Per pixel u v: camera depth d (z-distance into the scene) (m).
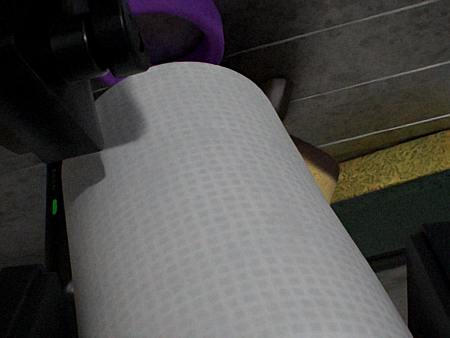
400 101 0.386
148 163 0.114
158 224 0.102
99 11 0.094
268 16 0.325
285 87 0.358
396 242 0.450
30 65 0.088
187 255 0.095
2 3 0.096
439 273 0.096
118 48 0.095
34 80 0.091
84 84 0.106
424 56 0.358
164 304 0.090
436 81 0.375
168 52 0.338
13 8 0.093
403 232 0.440
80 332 0.106
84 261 0.111
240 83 0.141
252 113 0.130
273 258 0.093
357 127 0.402
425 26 0.340
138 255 0.100
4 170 0.403
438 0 0.326
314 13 0.326
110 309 0.097
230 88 0.136
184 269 0.093
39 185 0.419
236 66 0.349
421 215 0.424
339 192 0.419
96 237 0.110
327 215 0.110
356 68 0.360
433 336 0.097
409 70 0.366
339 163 0.428
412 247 0.104
